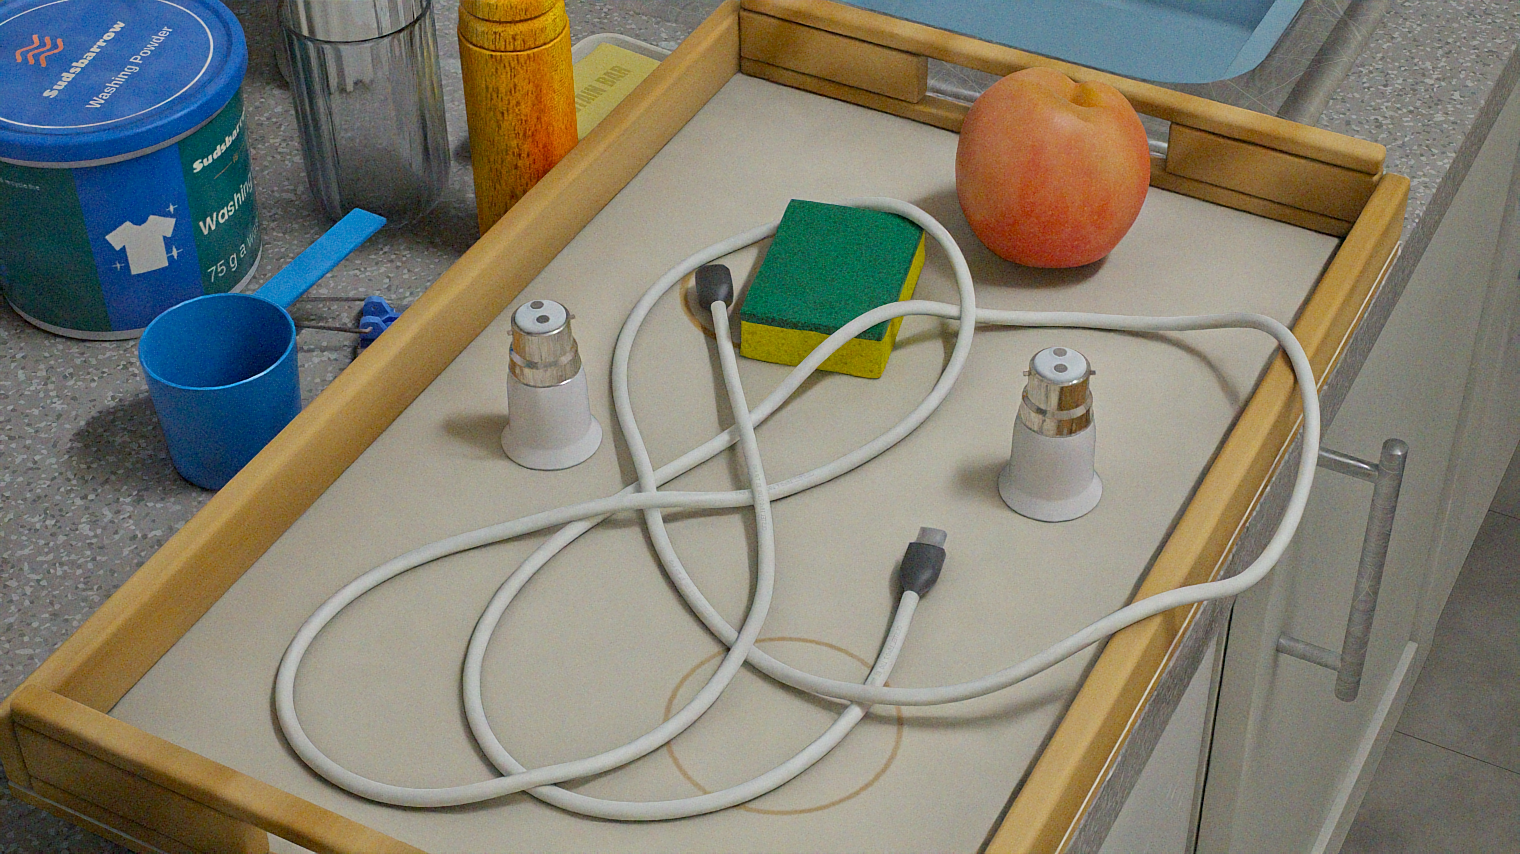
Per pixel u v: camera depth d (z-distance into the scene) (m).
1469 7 1.224
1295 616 1.284
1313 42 1.197
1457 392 1.686
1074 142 0.967
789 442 0.937
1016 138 0.969
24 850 0.828
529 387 0.908
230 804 0.749
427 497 0.916
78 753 0.777
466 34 0.999
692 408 0.953
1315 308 0.943
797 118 1.105
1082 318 0.983
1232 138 1.028
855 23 1.085
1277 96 1.161
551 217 1.012
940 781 0.807
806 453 0.932
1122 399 0.953
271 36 1.219
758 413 0.935
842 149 1.086
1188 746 1.242
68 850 0.827
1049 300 1.001
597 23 1.224
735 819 0.796
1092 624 0.812
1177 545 0.844
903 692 0.818
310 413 0.904
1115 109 0.986
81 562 0.934
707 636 0.859
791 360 0.969
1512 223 1.621
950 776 0.808
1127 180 0.977
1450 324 1.548
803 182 1.067
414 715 0.832
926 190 1.061
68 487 0.967
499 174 1.034
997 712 0.830
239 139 1.027
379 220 1.006
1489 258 1.624
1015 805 0.757
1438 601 1.909
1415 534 1.714
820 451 0.932
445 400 0.958
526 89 1.005
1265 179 1.030
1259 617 1.208
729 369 0.954
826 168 1.075
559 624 0.864
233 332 0.978
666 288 1.006
